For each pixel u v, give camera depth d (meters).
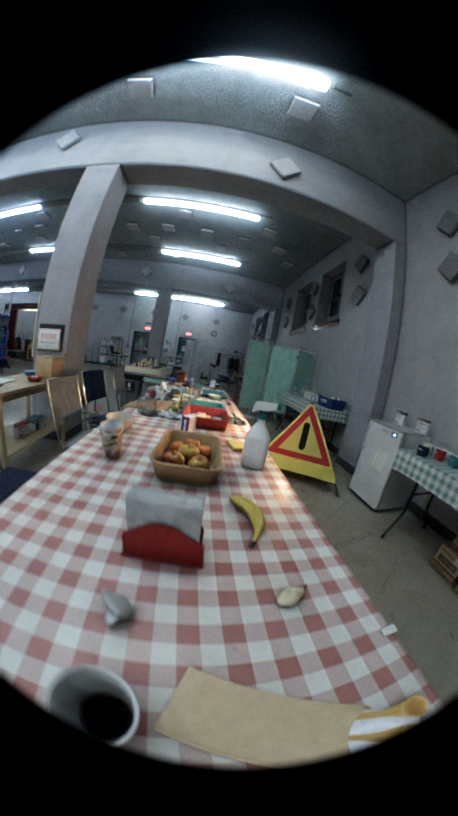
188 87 0.840
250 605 0.287
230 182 1.874
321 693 0.144
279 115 1.215
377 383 2.587
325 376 4.282
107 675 0.099
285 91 0.861
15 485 0.689
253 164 1.701
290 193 1.924
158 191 2.874
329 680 0.162
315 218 2.306
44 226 3.373
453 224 1.357
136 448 0.772
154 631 0.212
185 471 0.594
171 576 0.316
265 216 3.475
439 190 1.406
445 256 1.632
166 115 1.228
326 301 4.842
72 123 0.958
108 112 0.983
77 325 2.006
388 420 2.580
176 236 4.671
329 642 0.223
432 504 1.736
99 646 0.163
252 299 7.235
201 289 6.884
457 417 1.628
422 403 2.080
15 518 0.297
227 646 0.212
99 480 0.526
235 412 1.709
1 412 1.009
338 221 2.227
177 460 0.628
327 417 3.092
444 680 0.345
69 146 1.159
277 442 2.417
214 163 1.639
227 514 0.523
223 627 0.242
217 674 0.169
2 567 0.193
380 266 2.513
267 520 0.525
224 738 0.087
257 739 0.087
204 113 1.246
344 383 3.641
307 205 2.077
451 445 1.658
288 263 5.338
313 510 1.875
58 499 0.403
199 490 0.604
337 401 3.107
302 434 2.374
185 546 0.337
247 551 0.411
